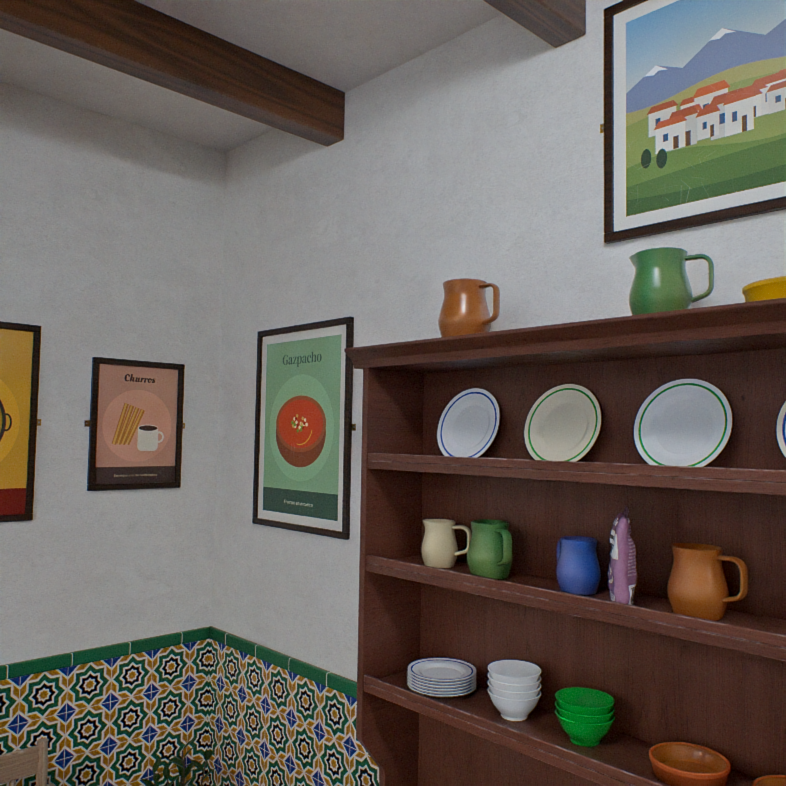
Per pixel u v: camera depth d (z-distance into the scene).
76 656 2.473
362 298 2.304
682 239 1.564
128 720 2.597
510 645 1.787
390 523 1.940
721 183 1.501
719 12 1.523
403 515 1.974
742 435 1.421
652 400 1.541
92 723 2.511
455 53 2.071
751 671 1.386
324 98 2.357
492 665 1.690
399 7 1.934
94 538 2.545
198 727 2.783
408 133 2.193
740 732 1.394
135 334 2.670
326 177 2.471
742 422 1.422
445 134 2.083
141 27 1.933
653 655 1.526
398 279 2.191
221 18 1.999
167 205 2.773
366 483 1.886
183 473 2.784
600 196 1.712
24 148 2.427
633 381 1.591
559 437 1.685
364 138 2.339
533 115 1.864
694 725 1.457
